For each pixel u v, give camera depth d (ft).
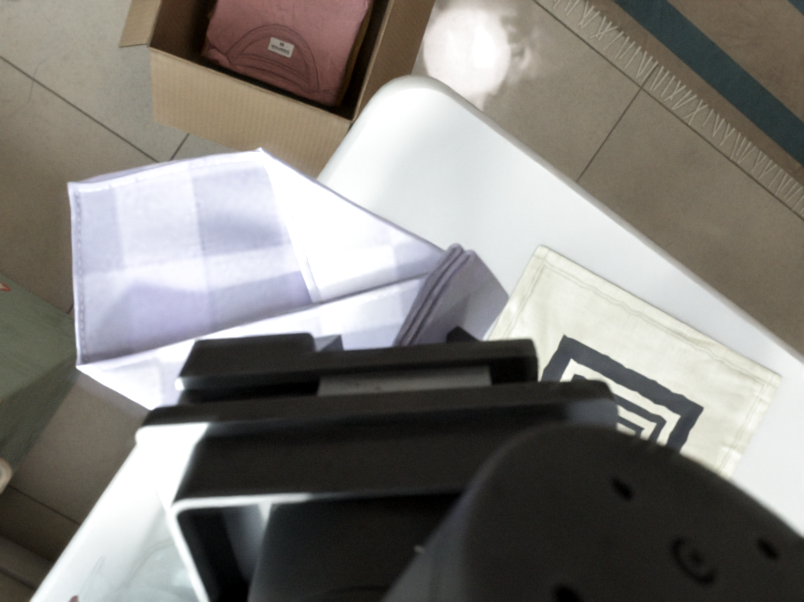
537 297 1.472
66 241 3.634
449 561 0.185
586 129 3.974
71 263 3.651
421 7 3.220
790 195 4.213
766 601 0.218
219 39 3.361
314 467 0.451
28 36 3.489
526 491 0.207
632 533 0.214
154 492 1.407
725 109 4.074
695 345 1.541
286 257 0.832
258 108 3.002
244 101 2.980
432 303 0.654
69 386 3.459
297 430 0.483
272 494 0.434
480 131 1.415
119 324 0.818
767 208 4.201
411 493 0.431
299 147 3.176
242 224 0.837
